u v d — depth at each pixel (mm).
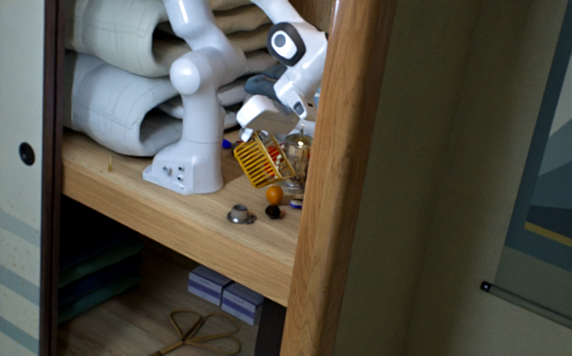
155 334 3182
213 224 2324
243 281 2245
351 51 1771
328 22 2895
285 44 2109
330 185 1893
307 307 2025
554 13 2093
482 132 2282
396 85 1976
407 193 2238
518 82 2190
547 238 2254
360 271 2172
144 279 3496
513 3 2142
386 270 2304
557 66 2117
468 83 2267
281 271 2162
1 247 2687
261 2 2243
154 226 2378
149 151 2578
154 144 2604
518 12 2141
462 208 2377
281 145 2631
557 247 2245
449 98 2242
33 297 2664
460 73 2243
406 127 2096
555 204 2216
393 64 1929
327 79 1822
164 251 3651
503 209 2309
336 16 1769
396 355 2590
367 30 1741
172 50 2572
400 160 2134
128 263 3324
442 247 2446
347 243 1985
